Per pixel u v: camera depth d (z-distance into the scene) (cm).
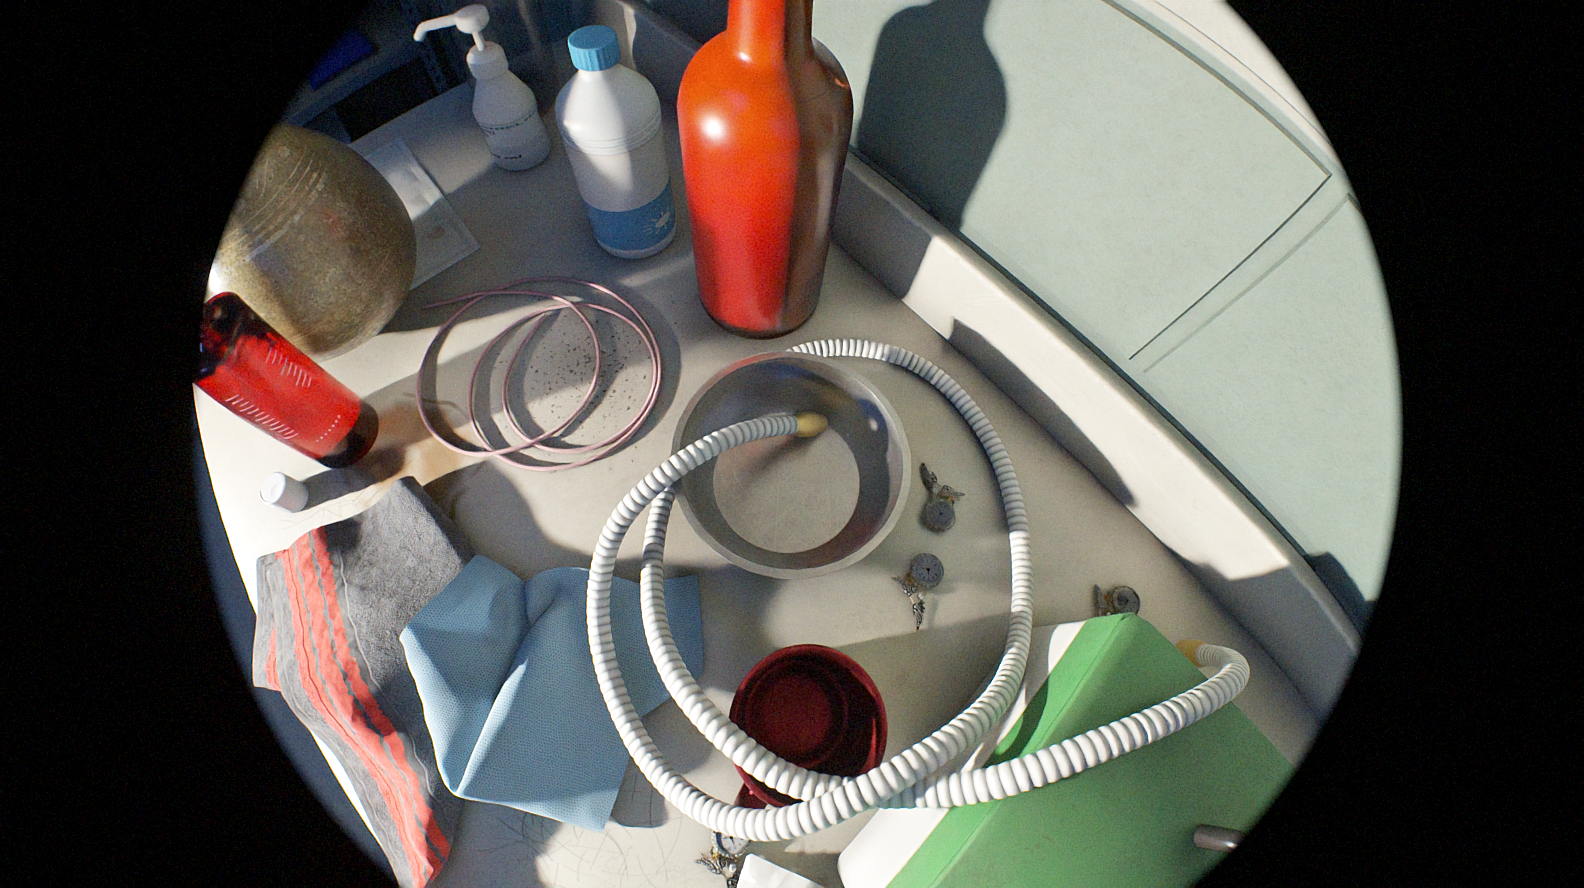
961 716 26.4
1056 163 32.3
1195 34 21.7
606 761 32.4
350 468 39.2
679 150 56.1
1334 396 26.4
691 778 33.3
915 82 36.3
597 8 57.0
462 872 29.2
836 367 39.8
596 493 40.4
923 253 44.0
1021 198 36.0
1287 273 25.1
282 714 101.3
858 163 44.6
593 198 42.6
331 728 29.8
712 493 40.5
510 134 49.0
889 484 39.2
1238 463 34.6
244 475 37.9
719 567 39.0
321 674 29.9
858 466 42.6
